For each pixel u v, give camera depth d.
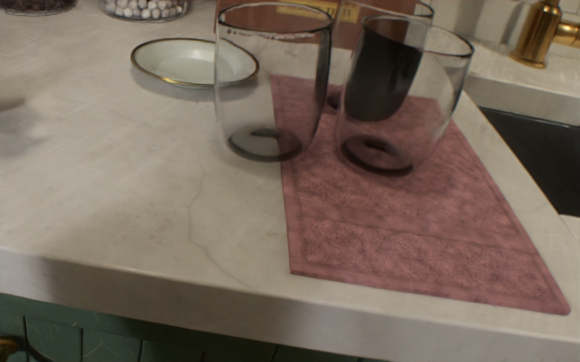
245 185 0.354
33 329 0.415
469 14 0.650
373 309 0.262
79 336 0.405
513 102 0.546
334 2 0.548
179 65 0.512
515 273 0.275
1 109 0.444
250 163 0.376
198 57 0.528
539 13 0.552
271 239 0.308
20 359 0.445
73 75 0.502
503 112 0.558
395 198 0.336
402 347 0.271
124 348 0.400
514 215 0.320
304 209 0.326
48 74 0.504
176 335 0.363
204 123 0.425
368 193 0.340
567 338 0.238
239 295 0.279
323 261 0.287
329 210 0.325
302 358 0.346
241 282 0.280
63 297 0.315
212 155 0.385
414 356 0.272
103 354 0.411
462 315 0.255
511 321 0.250
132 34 0.601
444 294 0.265
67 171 0.367
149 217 0.326
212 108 0.447
